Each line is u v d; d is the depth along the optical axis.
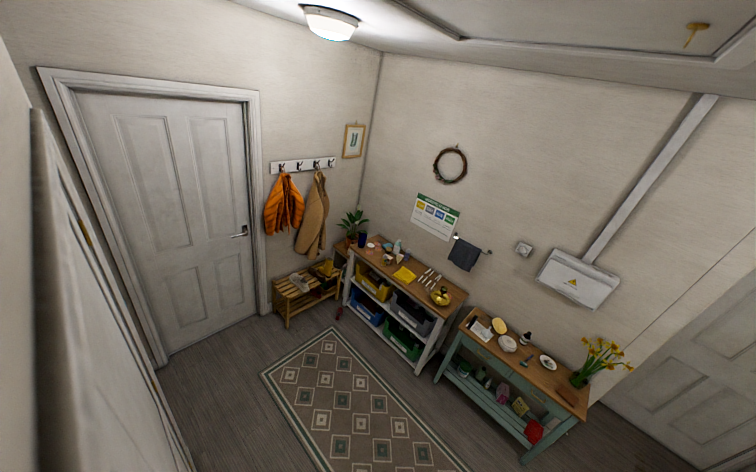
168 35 1.240
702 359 1.930
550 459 1.984
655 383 2.157
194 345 2.236
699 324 1.893
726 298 1.774
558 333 1.819
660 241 1.359
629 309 1.518
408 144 2.251
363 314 2.732
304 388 2.095
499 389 2.118
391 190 2.517
